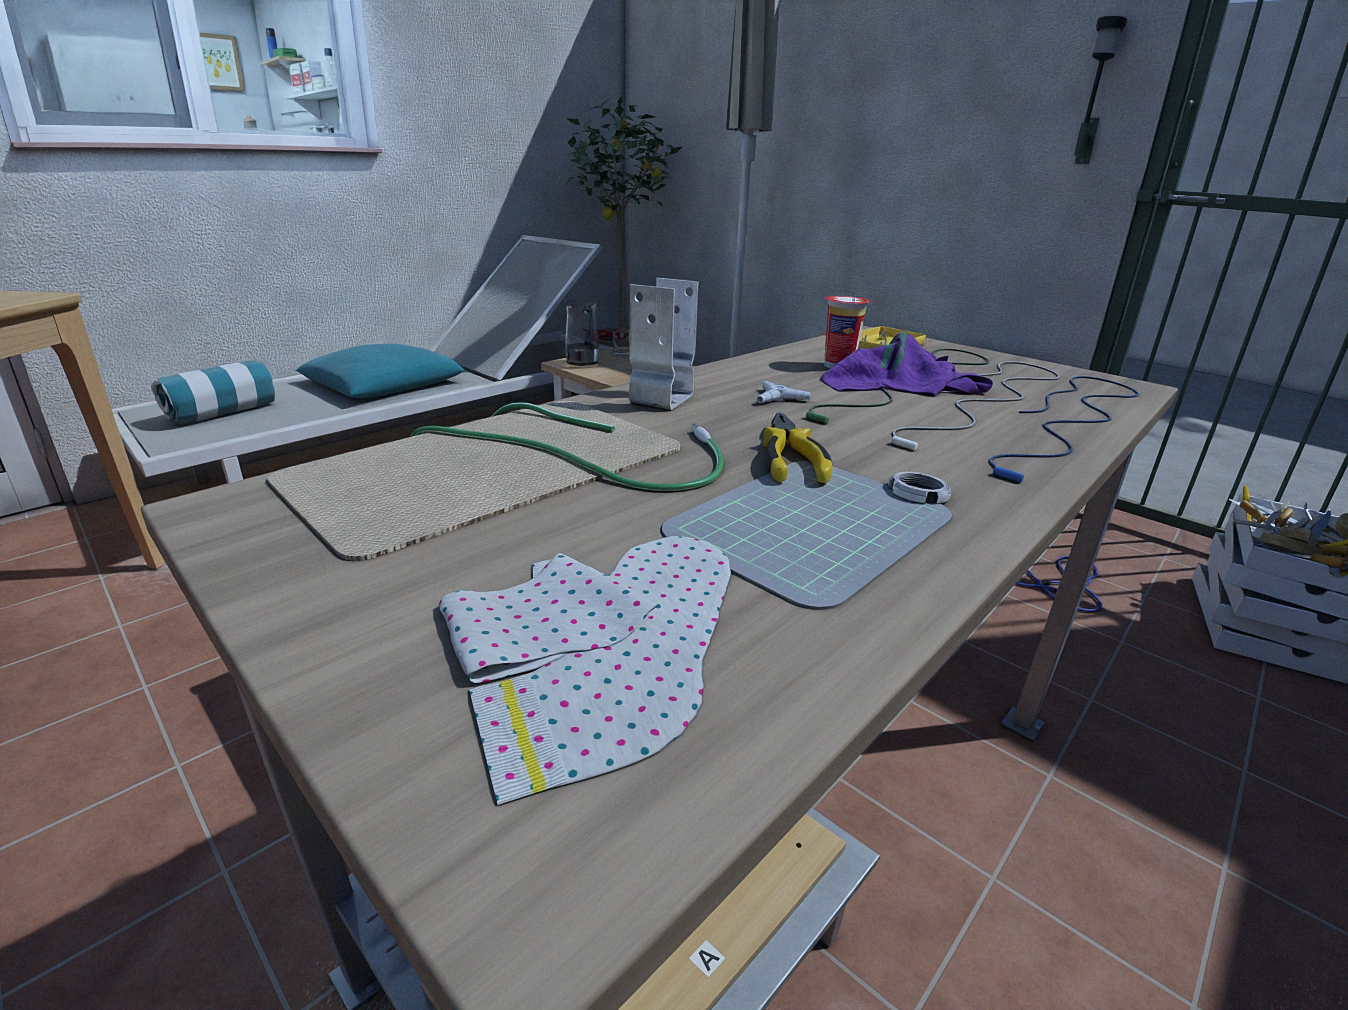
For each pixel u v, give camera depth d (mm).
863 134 2451
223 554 513
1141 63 1825
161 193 2053
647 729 361
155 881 1016
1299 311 3959
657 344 831
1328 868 1087
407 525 557
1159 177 1893
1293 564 1510
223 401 2011
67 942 920
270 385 2114
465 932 262
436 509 585
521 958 254
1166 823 1176
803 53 2513
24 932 926
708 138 2933
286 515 575
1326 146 3646
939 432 824
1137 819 1184
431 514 576
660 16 2910
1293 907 1025
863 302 1034
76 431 2091
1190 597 1864
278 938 951
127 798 1152
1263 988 913
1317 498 2538
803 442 721
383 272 2651
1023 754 1324
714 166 2956
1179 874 1083
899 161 2391
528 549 537
